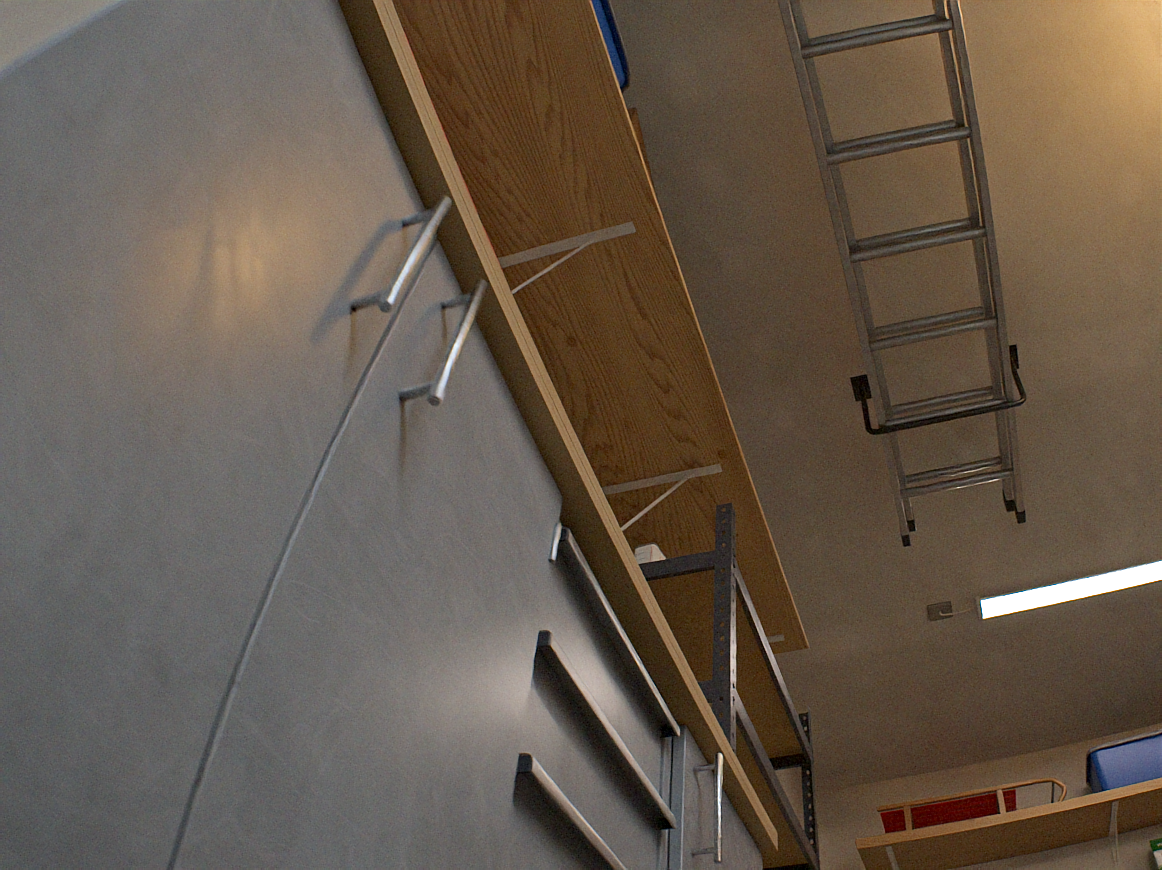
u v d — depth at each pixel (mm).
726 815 1359
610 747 1019
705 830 1233
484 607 753
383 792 542
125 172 396
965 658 4145
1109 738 4638
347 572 564
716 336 3035
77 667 322
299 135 578
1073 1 2347
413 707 606
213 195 475
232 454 468
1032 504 3553
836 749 4583
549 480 959
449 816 614
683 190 2706
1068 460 3418
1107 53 2443
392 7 689
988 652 4126
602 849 871
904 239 2668
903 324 2861
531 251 2070
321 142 607
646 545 2378
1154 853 3970
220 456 457
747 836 1455
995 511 3569
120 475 375
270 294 527
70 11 812
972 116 2345
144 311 407
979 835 4097
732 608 2031
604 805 968
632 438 2428
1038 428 3317
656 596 2243
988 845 4174
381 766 548
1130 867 4070
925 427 3298
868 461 3389
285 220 552
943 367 3138
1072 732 4605
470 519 761
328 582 541
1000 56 2458
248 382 493
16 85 312
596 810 943
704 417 2393
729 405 3212
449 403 762
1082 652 4168
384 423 649
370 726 548
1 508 294
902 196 2739
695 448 2456
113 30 383
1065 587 3796
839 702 4320
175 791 363
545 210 2012
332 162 621
